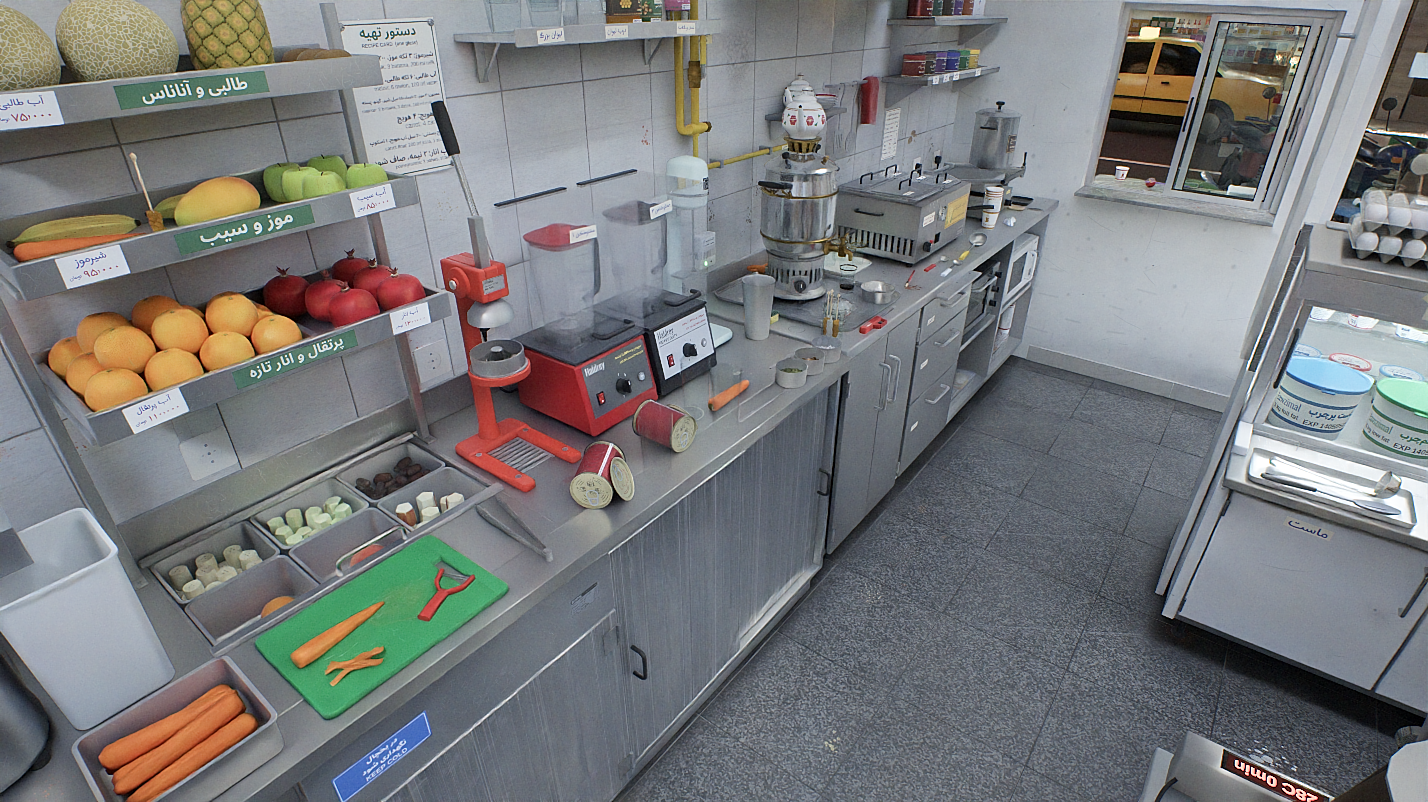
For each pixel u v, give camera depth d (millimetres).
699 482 1582
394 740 1103
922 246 2688
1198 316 3452
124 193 1127
